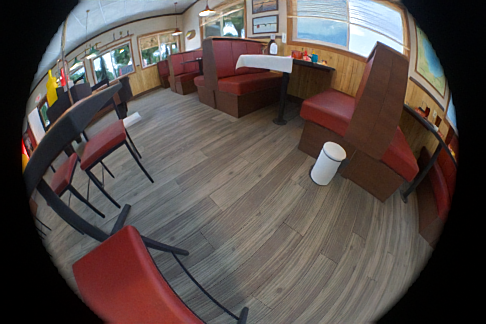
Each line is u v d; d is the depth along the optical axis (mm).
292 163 997
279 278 407
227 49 1348
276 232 608
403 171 377
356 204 644
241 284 398
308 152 1051
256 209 726
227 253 530
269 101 1868
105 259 113
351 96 1211
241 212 714
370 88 435
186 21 2757
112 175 845
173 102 2286
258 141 1224
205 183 877
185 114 1770
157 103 2396
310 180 859
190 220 667
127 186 812
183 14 2627
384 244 328
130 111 2307
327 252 462
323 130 854
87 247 285
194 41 3074
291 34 1409
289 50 1590
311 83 1654
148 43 2615
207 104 1967
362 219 545
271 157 1058
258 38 1799
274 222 655
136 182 853
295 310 240
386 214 488
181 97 2495
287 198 768
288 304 280
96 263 87
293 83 1884
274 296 331
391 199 560
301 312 220
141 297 82
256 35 1795
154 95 3093
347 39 890
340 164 660
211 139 1268
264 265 472
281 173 927
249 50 1566
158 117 1789
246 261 495
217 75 1422
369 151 591
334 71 1282
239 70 1618
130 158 1077
